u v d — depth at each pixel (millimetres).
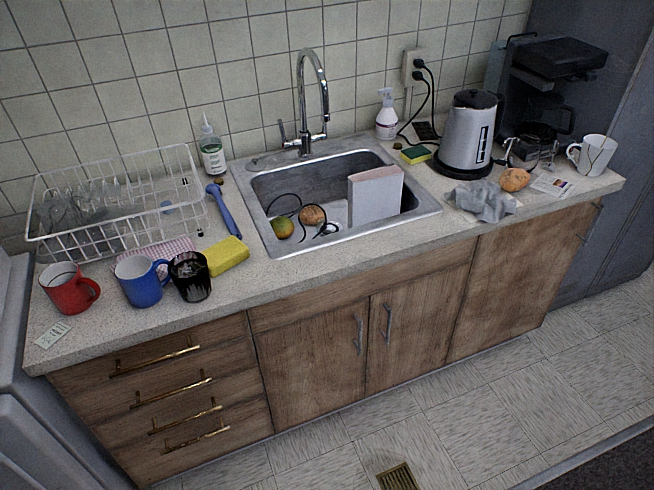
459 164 1293
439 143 1478
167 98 1241
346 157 1453
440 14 1401
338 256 1085
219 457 1604
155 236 1159
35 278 1055
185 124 1306
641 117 1391
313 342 1267
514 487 1513
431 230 1148
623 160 1502
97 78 1144
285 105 1390
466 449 1614
